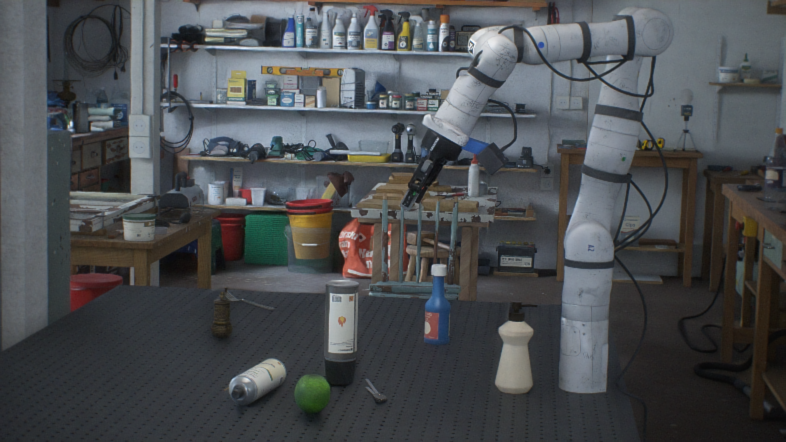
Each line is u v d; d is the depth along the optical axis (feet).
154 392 8.518
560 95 30.008
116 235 15.305
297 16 29.547
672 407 18.927
